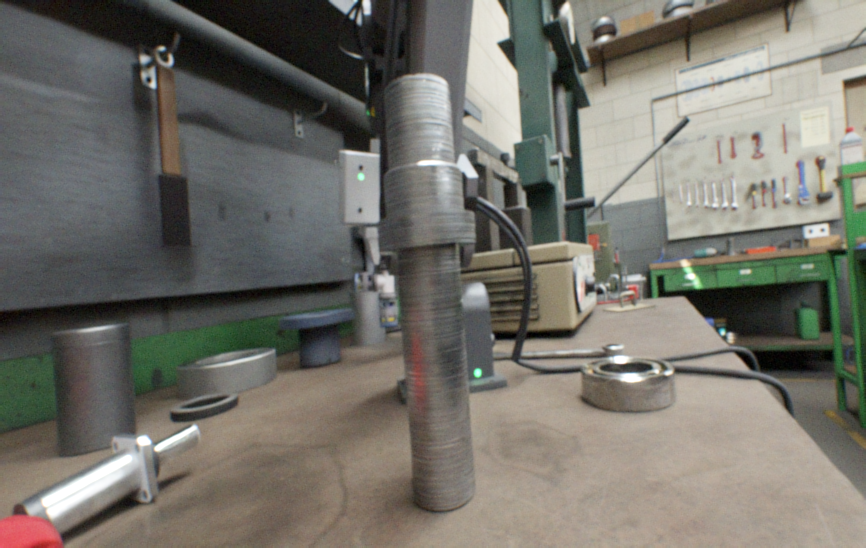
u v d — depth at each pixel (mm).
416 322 187
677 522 160
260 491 225
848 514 154
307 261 766
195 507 215
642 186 4408
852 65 3608
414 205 182
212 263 598
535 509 179
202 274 583
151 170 531
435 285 186
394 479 221
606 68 4542
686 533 153
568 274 571
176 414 377
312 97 807
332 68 783
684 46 4195
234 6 588
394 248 181
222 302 640
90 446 320
